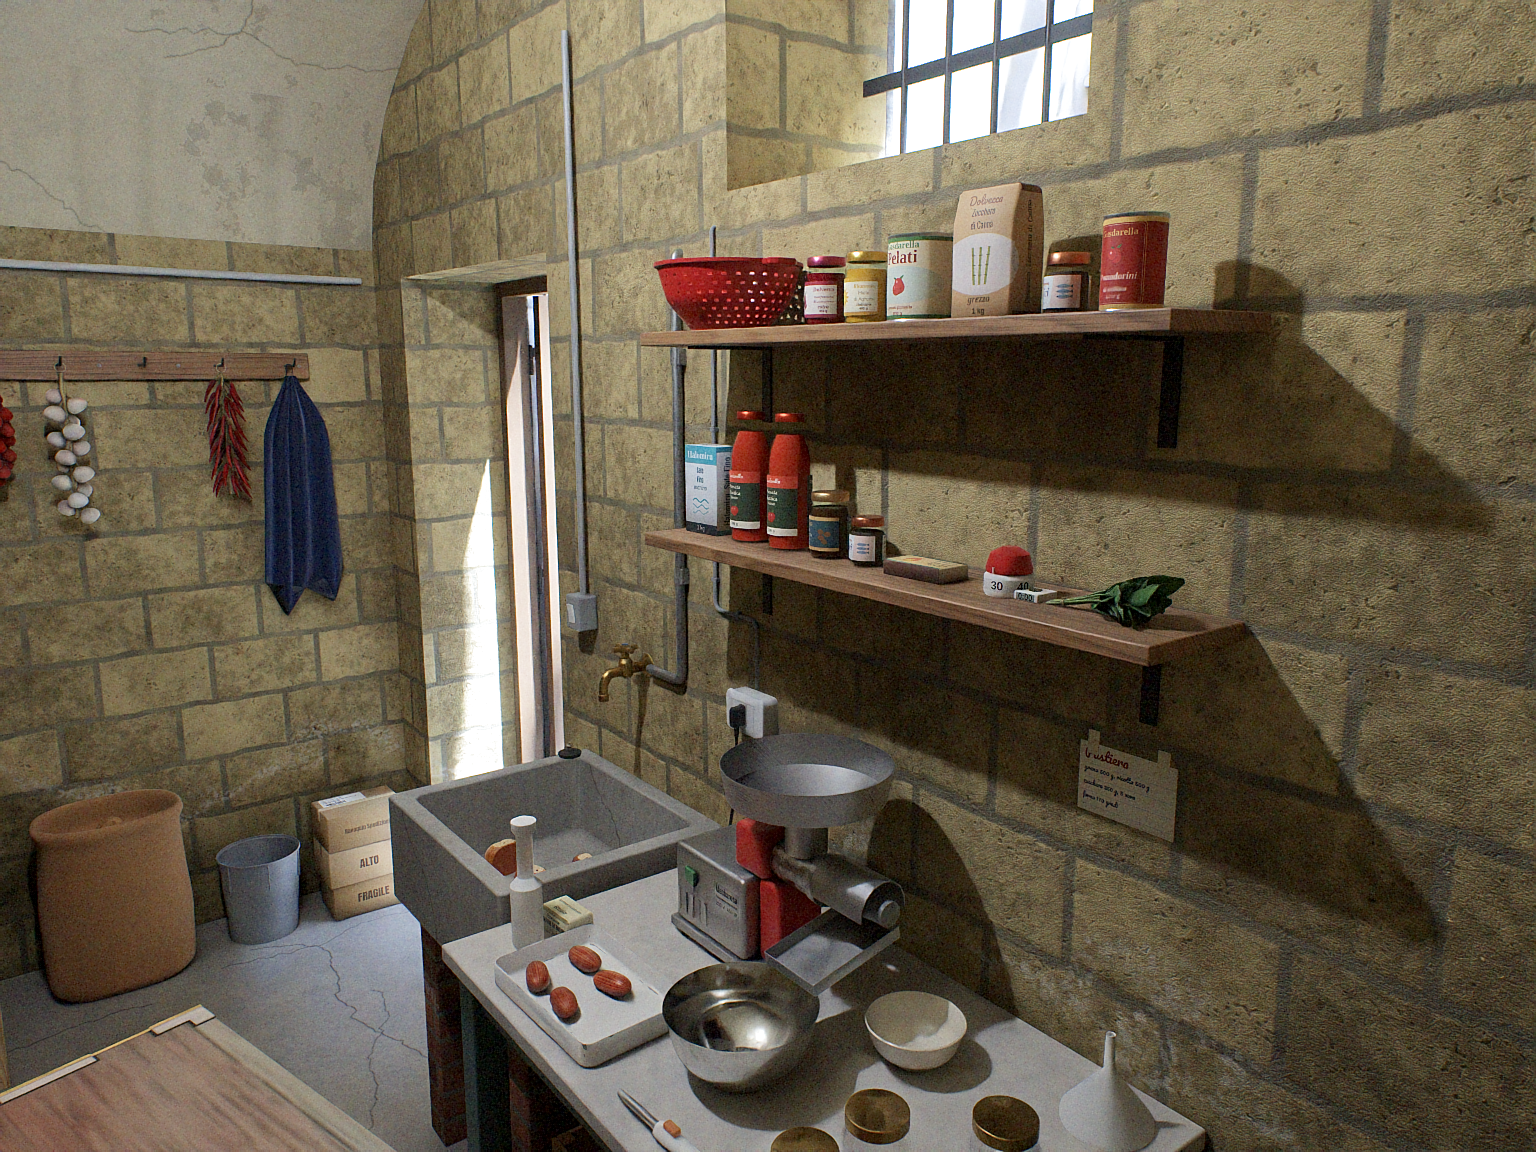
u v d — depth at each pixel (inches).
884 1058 62.04
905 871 72.72
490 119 109.27
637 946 73.93
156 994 124.54
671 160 85.03
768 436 79.21
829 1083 59.88
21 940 128.21
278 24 116.20
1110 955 60.15
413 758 150.45
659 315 88.87
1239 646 52.07
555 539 148.21
